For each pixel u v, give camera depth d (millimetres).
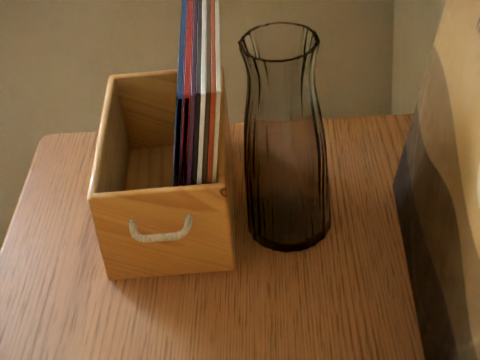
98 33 1393
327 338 718
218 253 777
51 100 1475
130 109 914
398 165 850
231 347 719
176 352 720
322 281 771
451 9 723
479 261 587
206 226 757
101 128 817
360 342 711
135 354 722
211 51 737
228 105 1473
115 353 724
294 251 805
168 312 757
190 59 731
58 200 897
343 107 1470
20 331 754
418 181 768
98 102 1475
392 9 1355
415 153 789
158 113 918
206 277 787
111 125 842
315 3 1352
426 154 751
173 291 777
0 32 1397
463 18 686
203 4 810
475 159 619
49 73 1442
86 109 1485
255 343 720
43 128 1512
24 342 743
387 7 1353
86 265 814
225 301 761
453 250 647
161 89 900
